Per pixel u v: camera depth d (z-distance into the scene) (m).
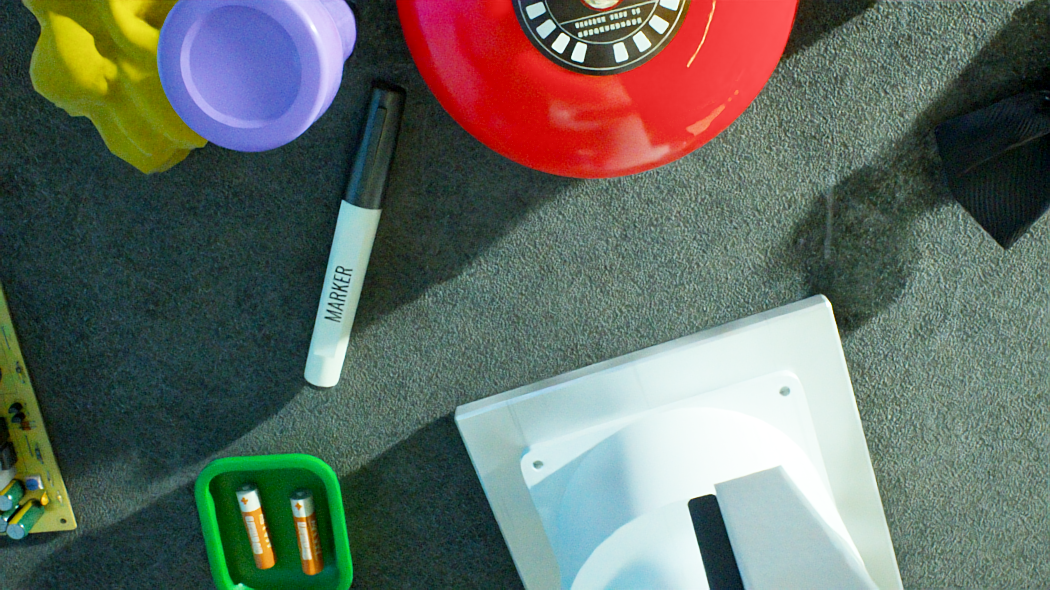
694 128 0.359
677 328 0.440
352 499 0.474
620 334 0.441
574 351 0.444
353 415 0.458
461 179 0.417
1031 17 0.390
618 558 0.380
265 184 0.418
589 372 0.439
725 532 0.060
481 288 0.434
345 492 0.473
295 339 0.444
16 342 0.443
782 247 0.426
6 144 0.413
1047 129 0.385
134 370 0.451
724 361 0.432
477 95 0.353
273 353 0.447
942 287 0.431
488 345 0.444
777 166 0.413
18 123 0.410
